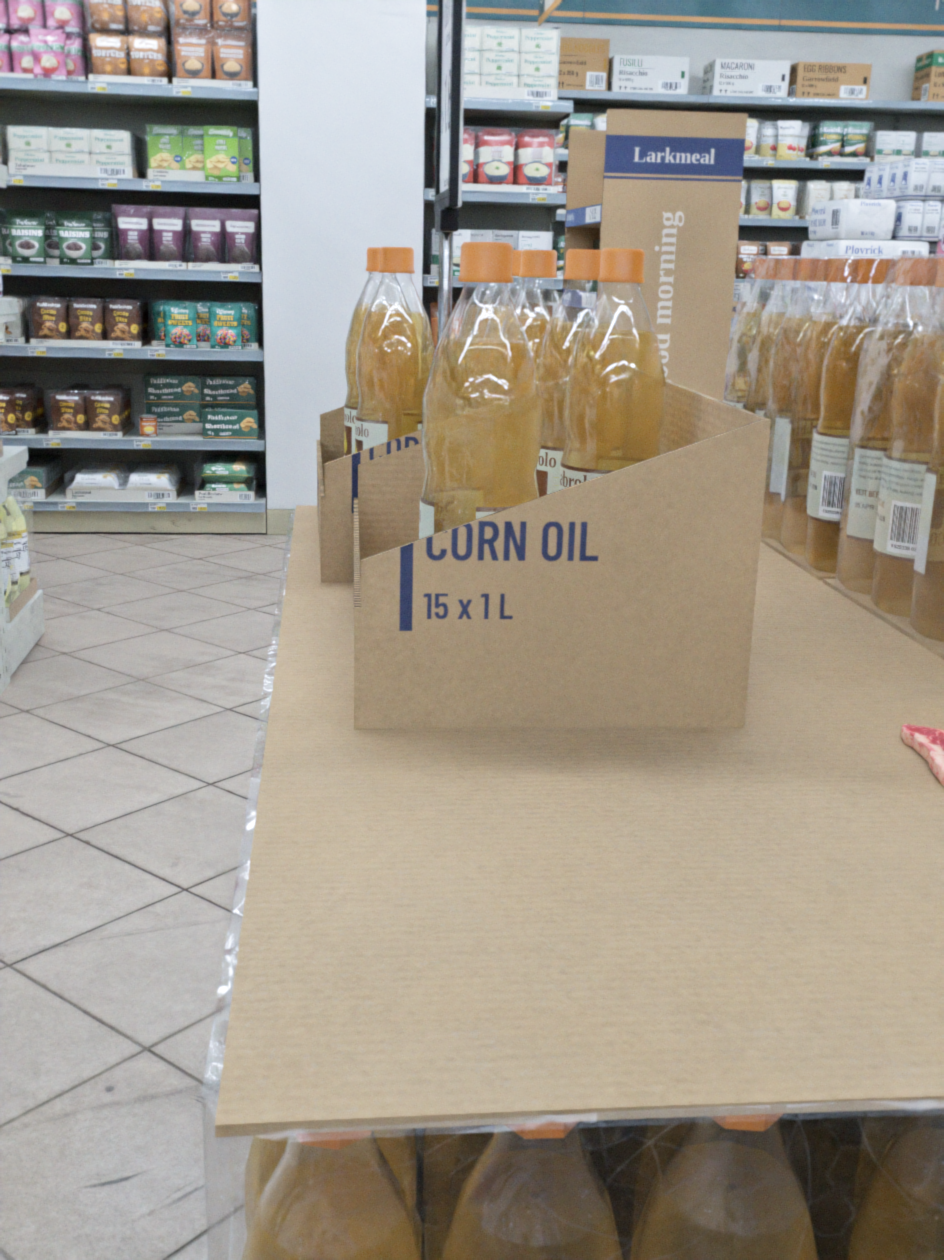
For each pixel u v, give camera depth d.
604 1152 0.611
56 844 2.417
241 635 3.775
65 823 2.506
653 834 0.698
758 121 8.145
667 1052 0.505
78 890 2.245
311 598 1.165
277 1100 0.471
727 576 0.837
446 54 1.720
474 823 0.706
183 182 4.832
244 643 3.698
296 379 5.009
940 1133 0.607
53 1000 1.915
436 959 0.567
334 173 4.827
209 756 2.857
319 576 1.246
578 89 7.715
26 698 3.199
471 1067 0.493
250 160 4.932
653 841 0.689
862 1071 0.497
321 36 4.701
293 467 5.097
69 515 5.052
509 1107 0.470
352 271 4.924
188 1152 1.600
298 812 0.714
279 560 4.724
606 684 0.850
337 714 0.869
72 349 4.950
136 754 2.861
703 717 0.861
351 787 0.750
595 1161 0.621
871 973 0.566
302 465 5.099
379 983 0.548
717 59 7.706
